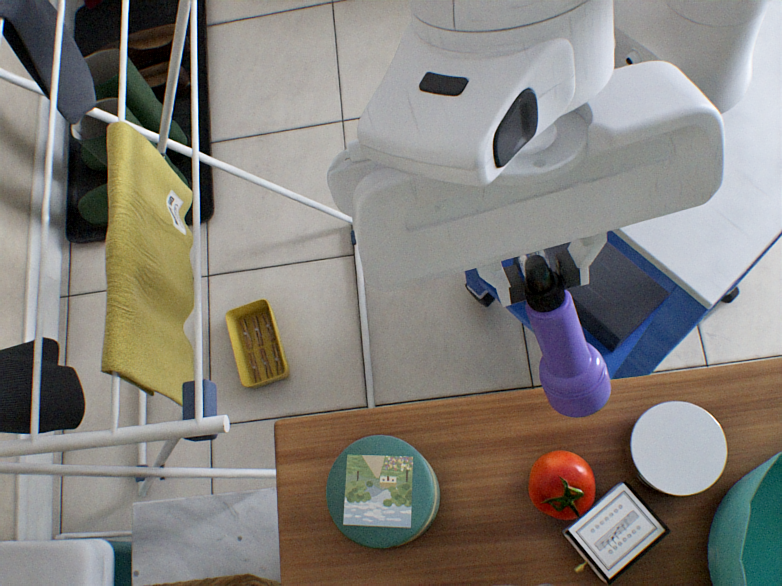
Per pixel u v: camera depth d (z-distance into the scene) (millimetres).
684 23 674
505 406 687
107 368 693
